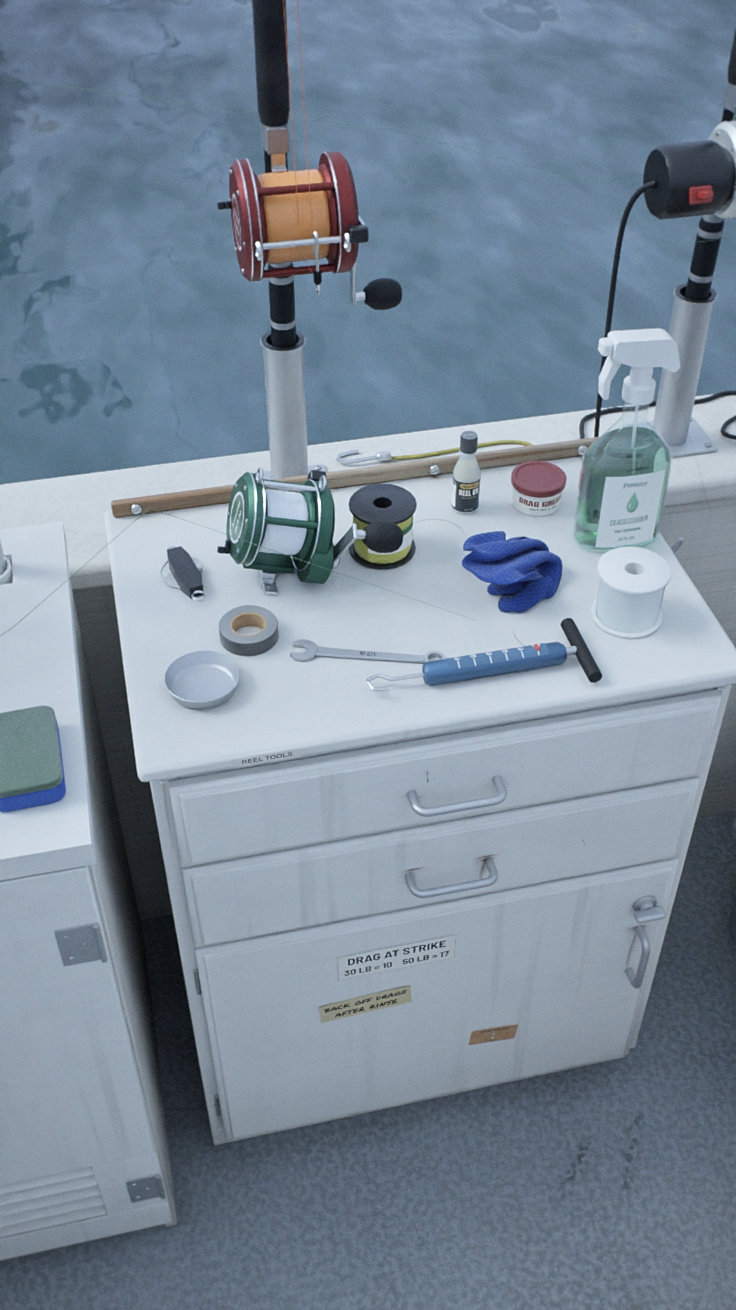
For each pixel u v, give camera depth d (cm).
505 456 164.7
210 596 146.8
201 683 135.9
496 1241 177.0
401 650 140.0
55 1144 153.3
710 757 148.6
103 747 179.1
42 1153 154.0
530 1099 192.5
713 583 193.3
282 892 144.3
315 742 130.0
